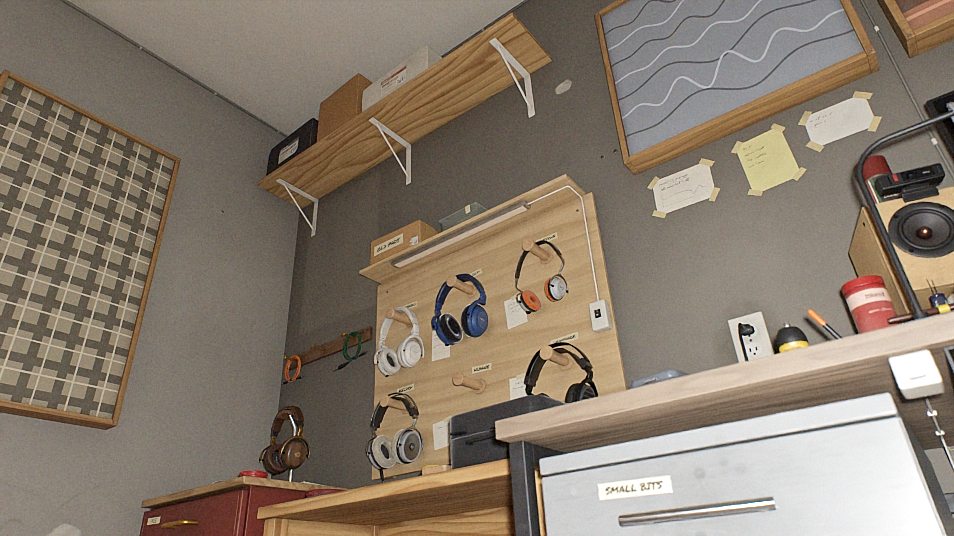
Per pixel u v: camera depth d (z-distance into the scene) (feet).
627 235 5.207
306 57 7.899
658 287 4.853
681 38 5.326
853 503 1.957
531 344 5.301
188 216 7.348
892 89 4.269
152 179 6.908
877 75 4.368
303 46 7.741
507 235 5.944
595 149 5.769
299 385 7.366
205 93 8.185
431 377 5.905
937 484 2.856
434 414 5.713
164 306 6.726
